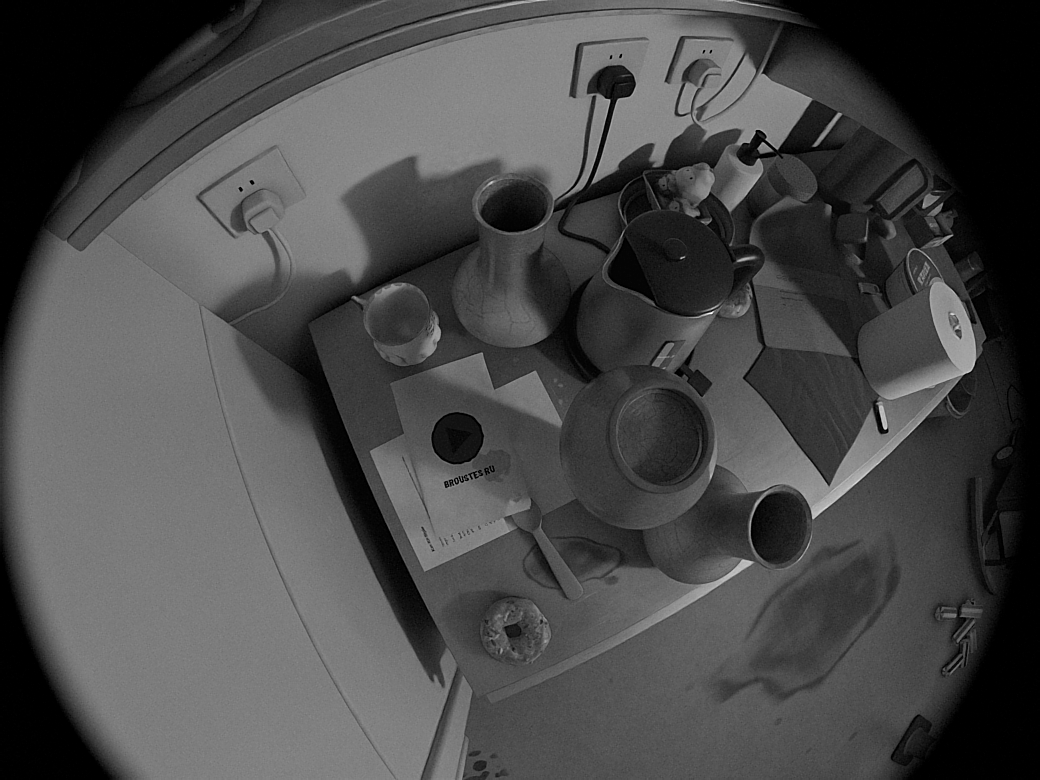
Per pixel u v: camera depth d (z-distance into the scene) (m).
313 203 0.427
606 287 0.449
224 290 0.472
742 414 0.610
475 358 0.614
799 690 1.359
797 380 0.617
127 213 0.270
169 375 0.299
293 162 0.354
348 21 0.104
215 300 0.477
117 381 0.225
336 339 0.619
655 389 0.350
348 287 0.625
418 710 0.490
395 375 0.613
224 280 0.455
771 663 1.377
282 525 0.411
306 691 0.300
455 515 0.589
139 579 0.187
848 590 1.407
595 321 0.509
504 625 0.555
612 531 0.589
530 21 0.281
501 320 0.536
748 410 0.611
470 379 0.611
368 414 0.606
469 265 0.538
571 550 0.586
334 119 0.329
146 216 0.292
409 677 0.526
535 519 0.585
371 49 0.123
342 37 0.110
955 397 1.374
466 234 0.641
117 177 0.104
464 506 0.590
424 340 0.551
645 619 0.602
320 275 0.561
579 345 0.588
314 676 0.325
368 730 0.354
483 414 0.605
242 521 0.338
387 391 0.610
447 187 0.515
